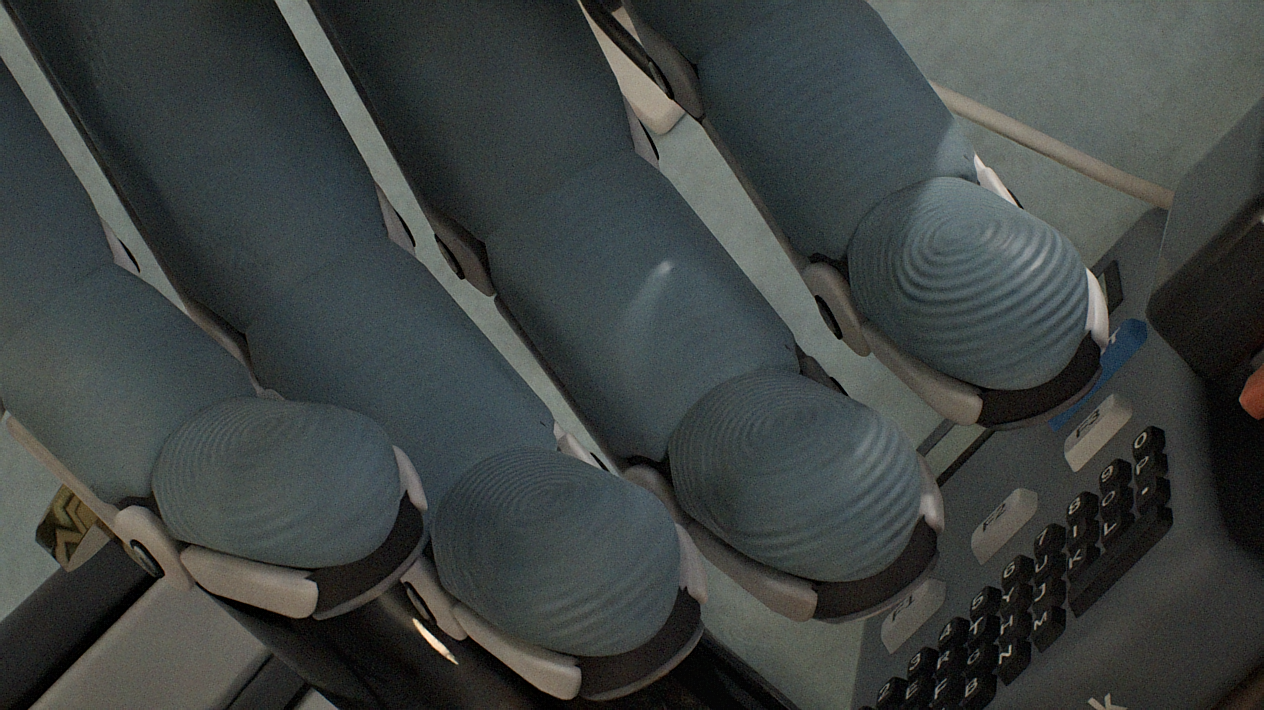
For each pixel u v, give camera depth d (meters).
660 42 0.185
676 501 0.171
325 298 0.171
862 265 0.168
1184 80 0.643
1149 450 0.483
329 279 0.172
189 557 0.151
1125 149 0.654
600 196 0.180
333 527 0.139
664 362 0.171
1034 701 0.453
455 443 0.163
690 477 0.164
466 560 0.153
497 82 0.177
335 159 0.173
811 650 0.733
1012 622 0.479
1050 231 0.158
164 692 0.537
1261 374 0.453
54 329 0.158
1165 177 0.654
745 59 0.179
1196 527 0.440
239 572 0.143
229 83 0.166
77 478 0.159
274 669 0.568
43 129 0.161
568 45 0.180
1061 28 0.648
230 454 0.142
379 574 0.141
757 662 0.740
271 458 0.140
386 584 0.141
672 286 0.174
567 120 0.180
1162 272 0.471
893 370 0.168
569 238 0.178
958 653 0.496
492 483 0.157
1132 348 0.544
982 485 0.575
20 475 0.789
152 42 0.163
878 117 0.174
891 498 0.152
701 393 0.170
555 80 0.179
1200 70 0.641
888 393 0.698
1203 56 0.640
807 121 0.175
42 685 0.536
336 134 0.174
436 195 0.183
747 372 0.170
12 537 0.799
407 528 0.142
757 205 0.182
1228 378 0.522
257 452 0.140
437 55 0.175
